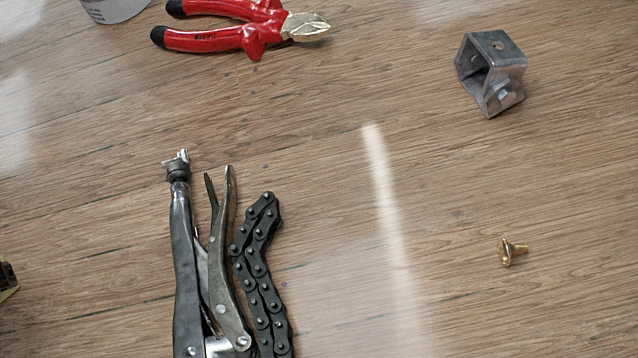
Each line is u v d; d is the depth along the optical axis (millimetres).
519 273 557
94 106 763
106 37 809
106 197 701
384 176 630
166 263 648
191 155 696
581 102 611
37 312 661
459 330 549
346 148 653
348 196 630
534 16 666
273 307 579
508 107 623
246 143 685
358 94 677
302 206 638
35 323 656
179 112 726
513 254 556
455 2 698
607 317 522
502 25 670
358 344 566
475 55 630
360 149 649
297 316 591
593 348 514
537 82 632
